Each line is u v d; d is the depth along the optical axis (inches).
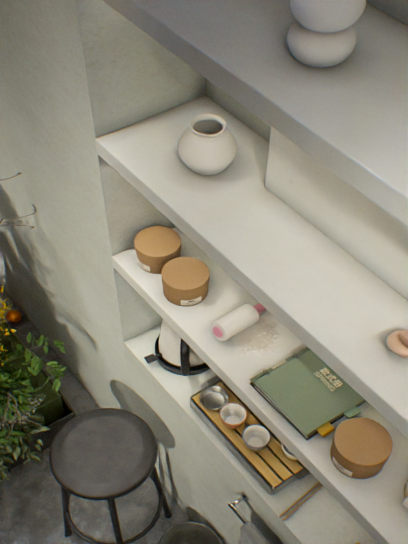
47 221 88.82
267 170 58.49
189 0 47.55
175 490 105.52
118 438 88.53
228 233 56.78
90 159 67.37
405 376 48.63
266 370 65.88
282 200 58.94
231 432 79.64
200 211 58.29
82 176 71.30
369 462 58.80
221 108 66.74
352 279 53.92
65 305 102.85
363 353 49.75
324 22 40.03
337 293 53.06
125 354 91.04
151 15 46.52
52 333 119.13
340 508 76.18
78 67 59.32
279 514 75.69
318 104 40.81
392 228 49.92
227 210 58.39
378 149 38.41
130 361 90.82
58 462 86.66
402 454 62.38
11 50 69.30
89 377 113.69
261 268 54.52
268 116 41.90
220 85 44.21
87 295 91.31
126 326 87.07
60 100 65.92
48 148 75.05
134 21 48.53
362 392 49.17
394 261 51.54
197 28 45.53
